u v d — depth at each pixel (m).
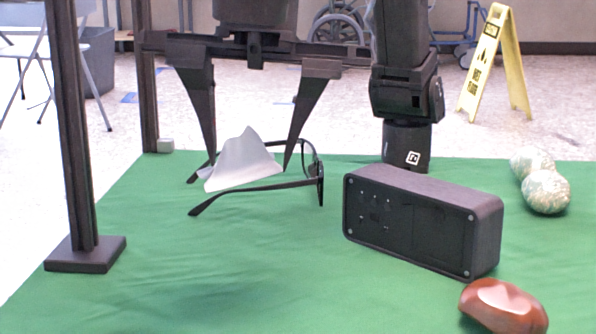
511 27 4.109
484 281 0.622
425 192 0.697
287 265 0.720
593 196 0.874
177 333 0.611
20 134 4.093
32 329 0.619
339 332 0.611
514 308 0.592
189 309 0.646
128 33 5.831
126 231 0.795
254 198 0.877
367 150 3.791
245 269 0.713
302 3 5.927
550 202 0.804
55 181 3.424
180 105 4.617
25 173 3.525
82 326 0.622
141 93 1.005
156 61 5.814
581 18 5.796
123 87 5.053
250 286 0.683
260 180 0.932
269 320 0.629
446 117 4.324
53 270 0.711
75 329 0.618
